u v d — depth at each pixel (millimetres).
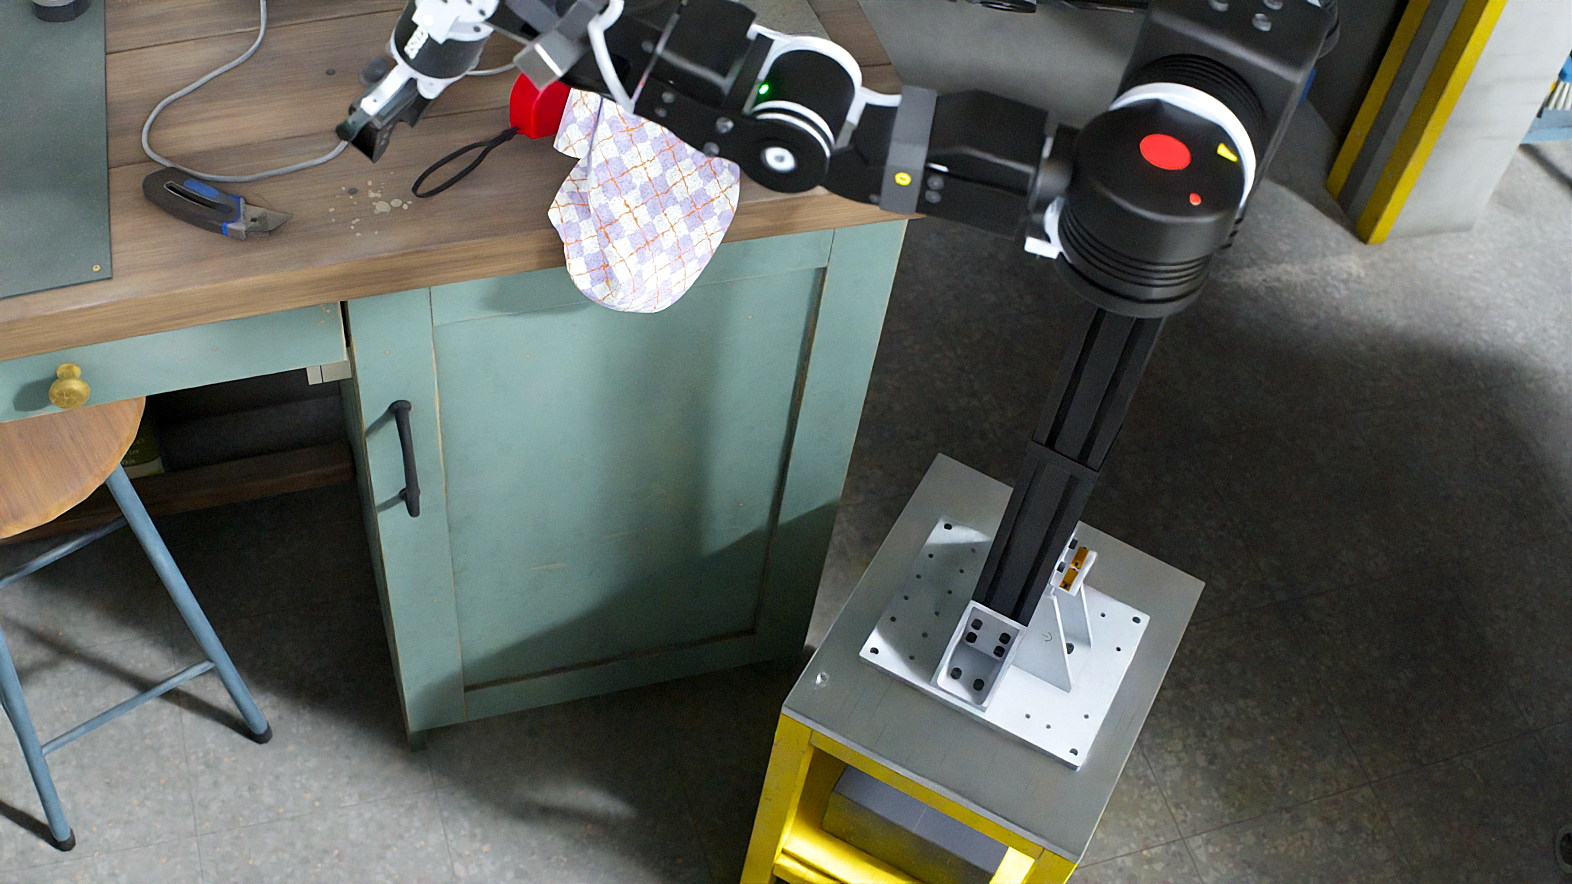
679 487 1669
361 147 1085
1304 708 2165
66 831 1821
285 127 1310
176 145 1286
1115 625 1620
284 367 1336
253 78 1343
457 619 1745
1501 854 2061
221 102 1322
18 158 1256
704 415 1582
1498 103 2519
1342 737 2144
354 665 2041
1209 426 2445
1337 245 2733
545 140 1330
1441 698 2200
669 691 2073
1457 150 2595
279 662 2030
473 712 1903
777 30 1426
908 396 2408
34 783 1746
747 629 1952
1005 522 1431
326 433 2249
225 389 2205
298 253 1227
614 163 1249
